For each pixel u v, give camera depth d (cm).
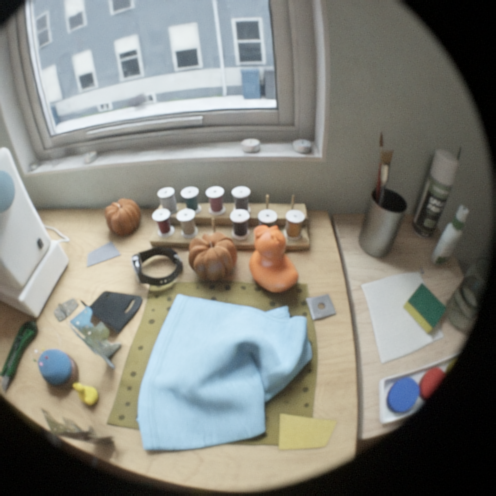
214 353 26.7
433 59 28.5
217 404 23.6
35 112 59.6
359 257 43.5
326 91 40.2
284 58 45.1
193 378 25.2
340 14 30.1
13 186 31.1
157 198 62.2
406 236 45.2
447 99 32.4
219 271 40.4
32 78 52.4
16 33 41.5
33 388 25.5
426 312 28.1
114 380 29.1
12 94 52.4
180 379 26.1
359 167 48.5
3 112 50.6
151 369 30.2
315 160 49.3
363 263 42.2
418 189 47.9
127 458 18.8
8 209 31.9
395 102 37.7
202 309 37.9
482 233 49.4
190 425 22.9
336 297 36.8
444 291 31.8
